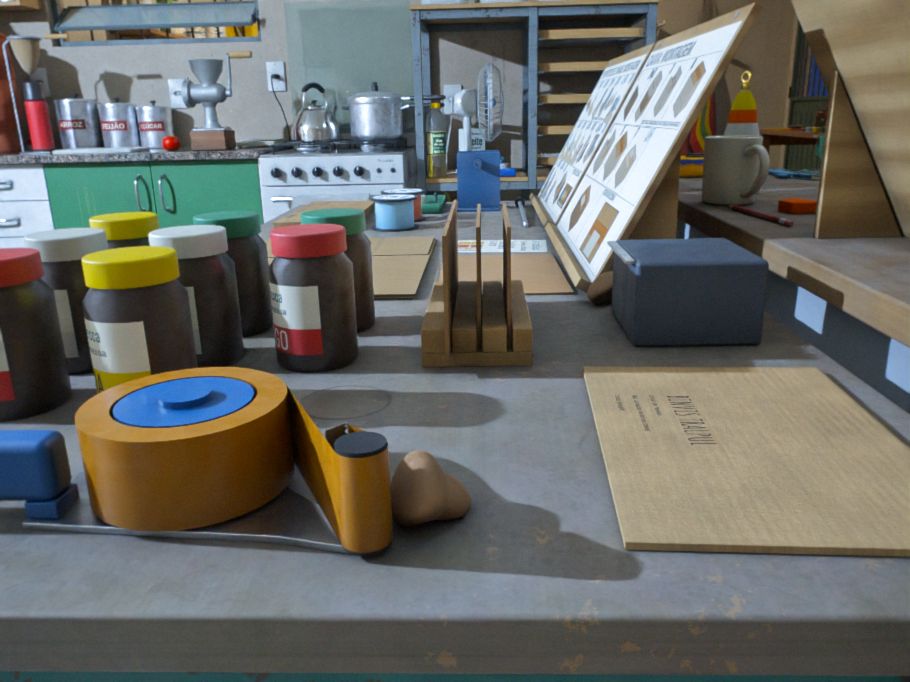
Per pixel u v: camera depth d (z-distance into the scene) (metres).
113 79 3.208
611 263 0.813
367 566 0.344
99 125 3.166
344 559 0.350
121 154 2.774
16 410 0.519
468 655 0.314
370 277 0.711
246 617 0.313
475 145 3.114
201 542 0.367
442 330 0.601
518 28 3.060
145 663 0.320
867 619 0.303
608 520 0.378
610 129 1.172
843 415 0.486
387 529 0.348
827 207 0.792
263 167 2.699
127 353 0.495
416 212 1.425
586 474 0.426
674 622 0.306
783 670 0.311
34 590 0.332
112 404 0.400
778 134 4.694
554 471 0.430
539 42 2.751
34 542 0.370
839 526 0.359
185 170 2.823
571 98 2.724
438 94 3.181
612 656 0.311
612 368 0.584
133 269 0.486
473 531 0.371
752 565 0.338
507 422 0.499
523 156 3.203
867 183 0.783
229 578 0.338
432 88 3.175
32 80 3.210
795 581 0.326
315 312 0.588
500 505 0.395
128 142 3.131
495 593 0.323
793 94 5.987
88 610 0.318
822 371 0.580
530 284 0.878
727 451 0.439
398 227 1.318
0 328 0.502
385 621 0.310
